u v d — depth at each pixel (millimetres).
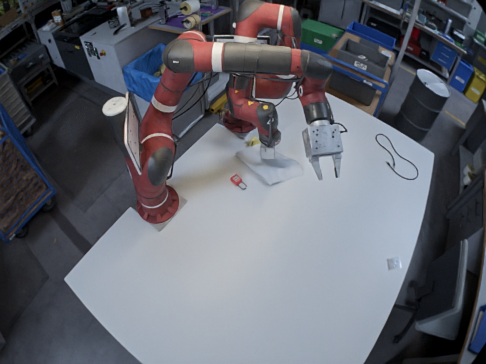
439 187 2223
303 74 682
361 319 924
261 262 1101
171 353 881
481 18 2232
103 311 967
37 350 1414
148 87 2081
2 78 1999
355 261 1077
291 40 907
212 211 1243
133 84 2184
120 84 2351
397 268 1036
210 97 2736
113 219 2133
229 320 963
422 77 2160
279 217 1218
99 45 2050
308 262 1091
